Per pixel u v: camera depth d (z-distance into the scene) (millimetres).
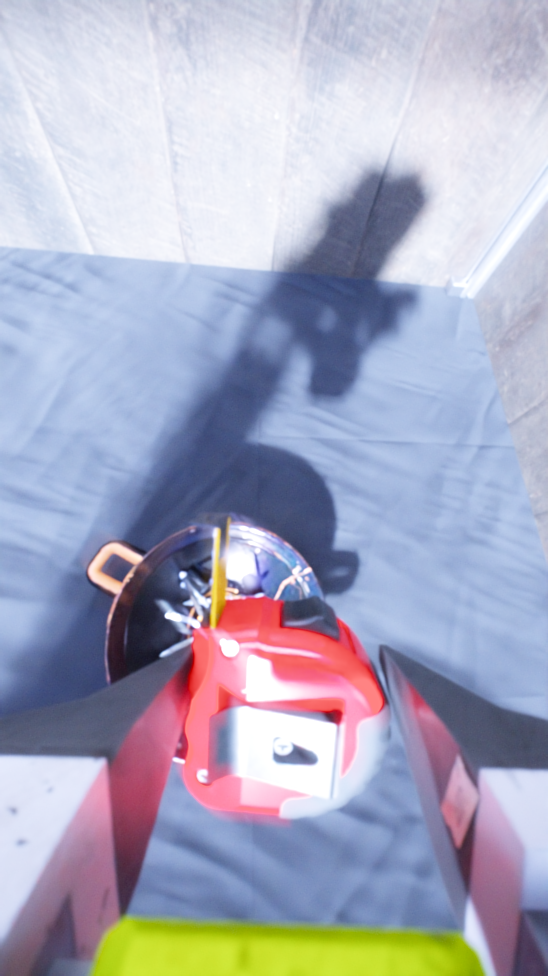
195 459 338
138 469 329
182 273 424
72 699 259
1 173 341
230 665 96
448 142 320
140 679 89
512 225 373
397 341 422
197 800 245
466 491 358
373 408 383
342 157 330
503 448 382
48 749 62
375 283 455
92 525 305
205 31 257
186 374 373
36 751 62
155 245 411
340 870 240
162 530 310
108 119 303
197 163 334
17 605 277
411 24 254
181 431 348
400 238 405
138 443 338
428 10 248
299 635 98
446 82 283
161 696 82
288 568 257
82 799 51
